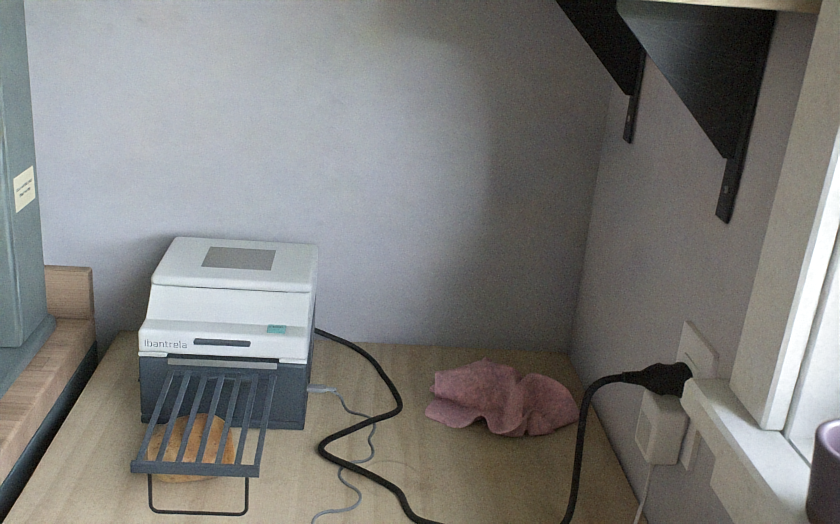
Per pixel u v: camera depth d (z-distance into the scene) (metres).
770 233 0.606
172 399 0.926
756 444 0.587
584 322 1.120
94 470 0.857
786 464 0.567
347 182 1.089
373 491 0.861
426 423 0.987
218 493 0.839
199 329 0.907
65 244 1.104
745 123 0.682
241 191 1.088
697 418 0.647
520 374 1.028
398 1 1.012
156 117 1.049
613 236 1.019
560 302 1.163
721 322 0.716
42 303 1.062
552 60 1.044
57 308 1.113
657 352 0.856
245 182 1.084
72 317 1.118
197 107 1.047
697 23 0.658
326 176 1.085
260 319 0.932
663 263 0.854
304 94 1.047
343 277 1.136
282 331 0.913
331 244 1.119
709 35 0.662
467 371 1.027
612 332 1.002
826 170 0.539
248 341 0.901
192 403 0.928
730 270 0.705
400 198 1.100
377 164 1.082
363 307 1.153
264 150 1.070
